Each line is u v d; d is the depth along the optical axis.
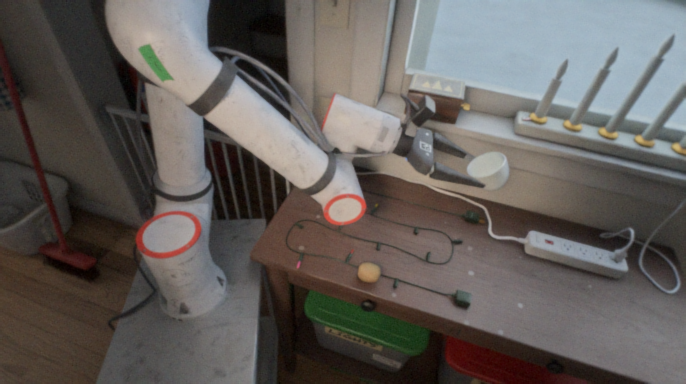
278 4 2.507
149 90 0.596
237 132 0.518
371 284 0.790
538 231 0.933
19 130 1.599
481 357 0.995
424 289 0.789
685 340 0.734
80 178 1.702
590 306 0.781
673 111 0.743
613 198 0.896
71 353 1.374
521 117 0.861
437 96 0.842
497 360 0.991
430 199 0.996
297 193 0.983
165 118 0.622
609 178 0.858
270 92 0.549
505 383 0.948
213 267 0.781
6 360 1.340
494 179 0.697
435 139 0.747
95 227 1.821
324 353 1.234
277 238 0.868
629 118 0.831
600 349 0.711
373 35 0.820
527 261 0.860
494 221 0.950
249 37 2.429
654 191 0.843
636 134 0.847
